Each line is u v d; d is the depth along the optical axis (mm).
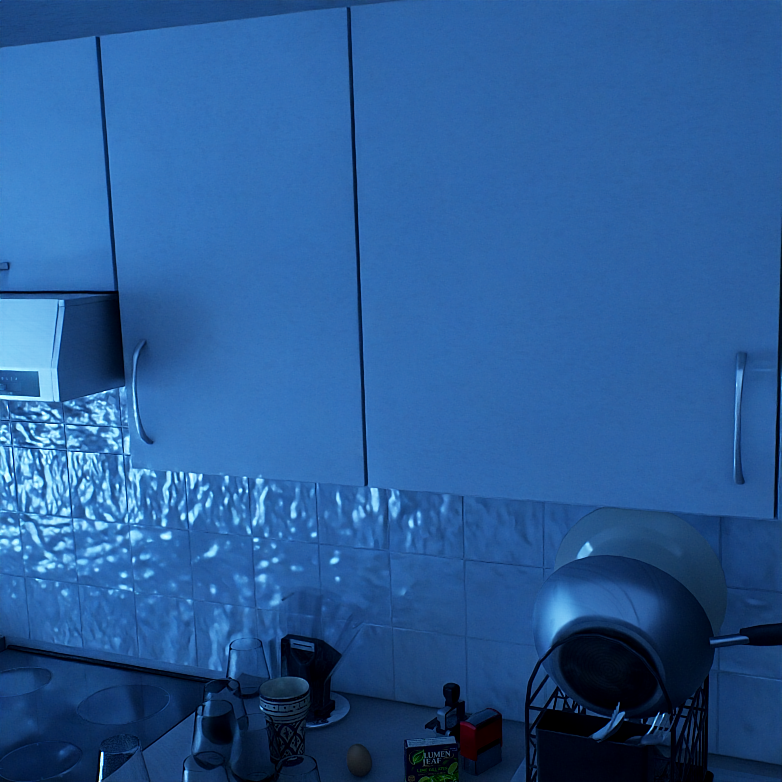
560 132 1470
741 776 1771
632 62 1417
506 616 1963
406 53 1540
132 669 2317
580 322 1502
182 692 2196
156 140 1732
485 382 1573
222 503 2176
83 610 2373
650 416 1483
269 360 1714
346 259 1631
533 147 1488
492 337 1557
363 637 2093
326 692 2027
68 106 1791
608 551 1670
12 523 2416
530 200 1502
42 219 1851
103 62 1749
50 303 1732
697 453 1466
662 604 1427
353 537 2066
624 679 1451
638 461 1500
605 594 1441
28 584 2426
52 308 1729
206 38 1666
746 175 1383
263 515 2141
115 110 1755
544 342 1527
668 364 1462
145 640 2315
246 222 1690
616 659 1444
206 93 1682
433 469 1629
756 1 1345
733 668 1810
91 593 2355
